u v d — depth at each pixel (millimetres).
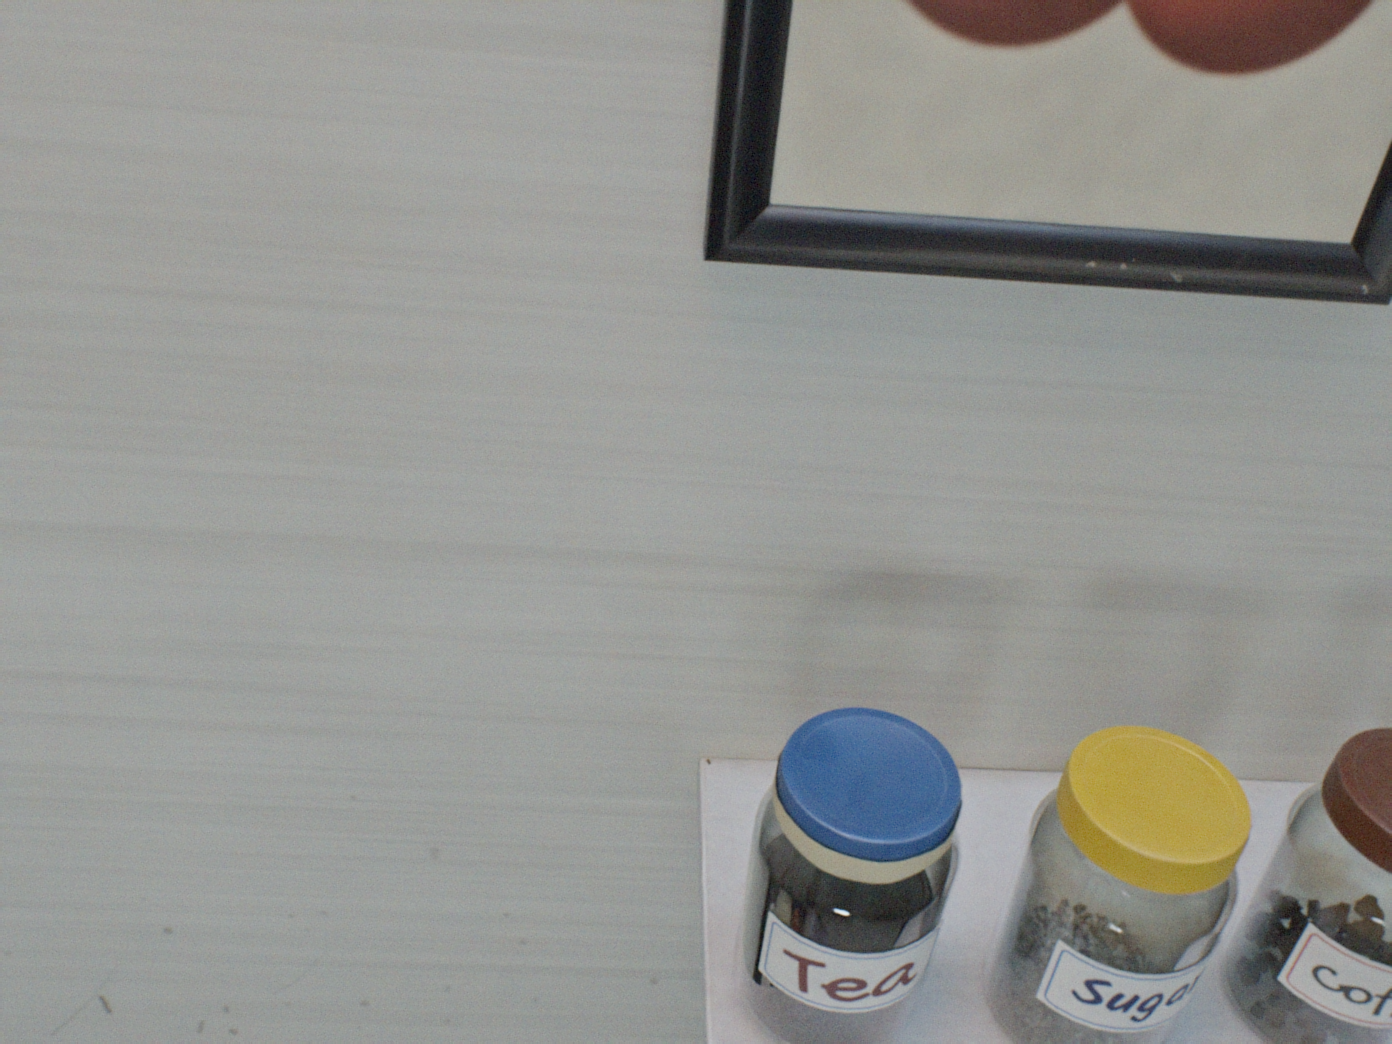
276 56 442
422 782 653
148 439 531
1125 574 583
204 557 567
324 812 665
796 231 470
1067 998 494
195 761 641
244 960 736
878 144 457
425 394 521
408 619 590
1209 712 635
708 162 467
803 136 455
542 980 752
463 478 546
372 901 707
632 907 715
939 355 516
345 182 469
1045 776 653
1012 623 599
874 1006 494
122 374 513
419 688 615
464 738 636
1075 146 459
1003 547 573
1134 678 621
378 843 680
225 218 476
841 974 480
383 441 534
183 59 442
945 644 606
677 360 515
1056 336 512
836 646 605
